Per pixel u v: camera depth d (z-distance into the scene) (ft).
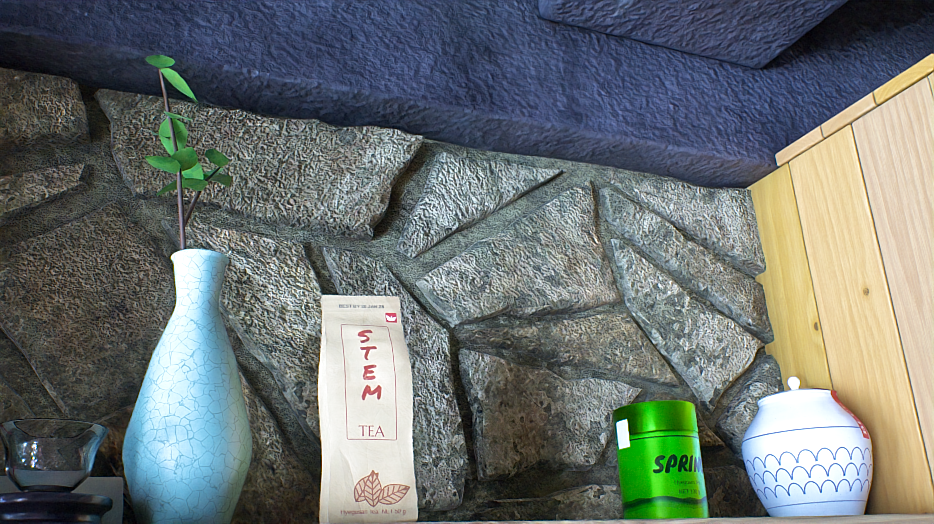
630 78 3.554
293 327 2.835
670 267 3.594
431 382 2.964
